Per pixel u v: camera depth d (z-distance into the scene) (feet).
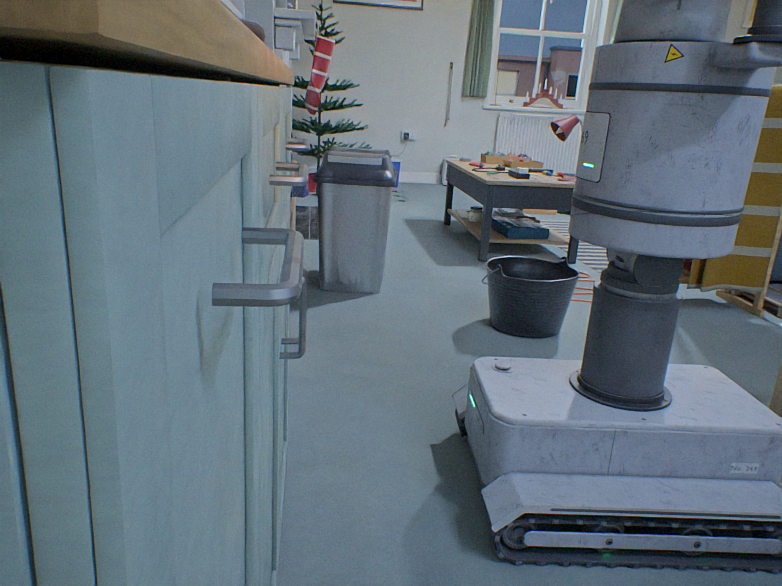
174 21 0.504
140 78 0.470
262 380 1.785
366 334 7.157
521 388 4.203
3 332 0.407
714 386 4.432
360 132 19.472
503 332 7.488
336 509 4.133
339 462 4.654
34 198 0.380
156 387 0.535
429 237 12.346
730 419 3.969
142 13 0.411
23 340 0.405
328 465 4.609
